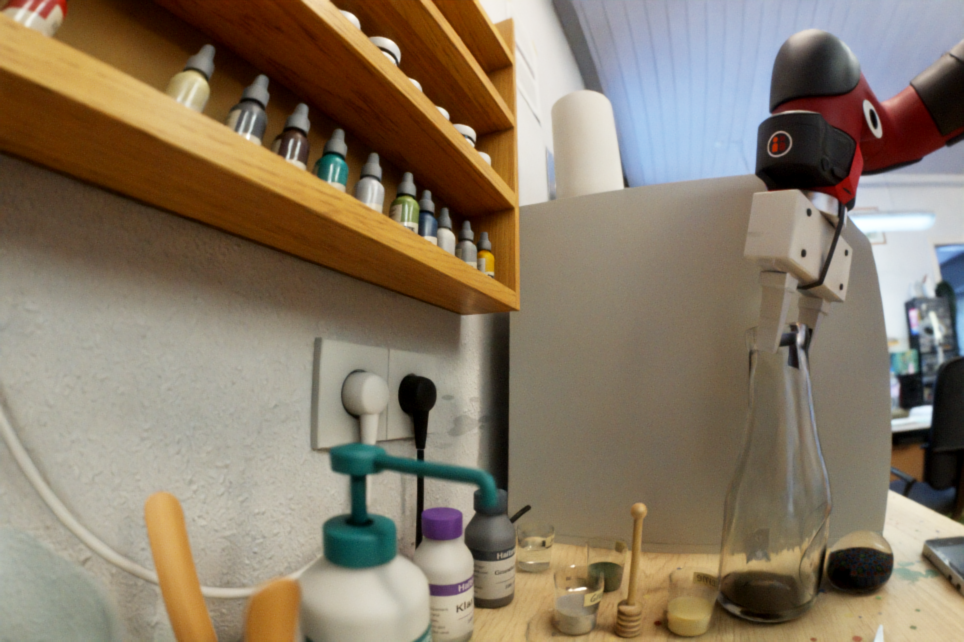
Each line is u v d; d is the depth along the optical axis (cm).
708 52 143.7
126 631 10.6
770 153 23.4
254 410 21.9
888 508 32.0
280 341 24.3
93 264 13.0
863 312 30.8
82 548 10.2
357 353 30.0
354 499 15.7
